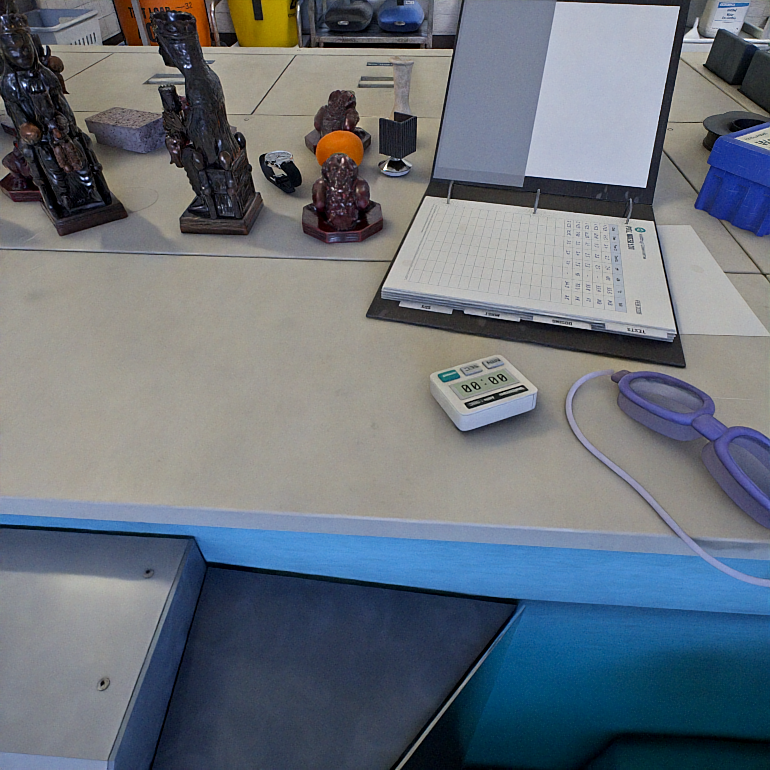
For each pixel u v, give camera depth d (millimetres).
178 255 626
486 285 543
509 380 431
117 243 641
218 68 1217
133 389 460
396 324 524
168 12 546
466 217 649
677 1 694
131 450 411
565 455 406
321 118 828
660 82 697
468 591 459
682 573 412
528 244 602
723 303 546
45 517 421
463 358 487
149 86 1117
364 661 416
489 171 738
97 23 2250
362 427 427
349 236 633
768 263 601
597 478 390
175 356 491
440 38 2880
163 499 379
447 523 365
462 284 544
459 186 743
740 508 371
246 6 2442
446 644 431
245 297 559
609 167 708
